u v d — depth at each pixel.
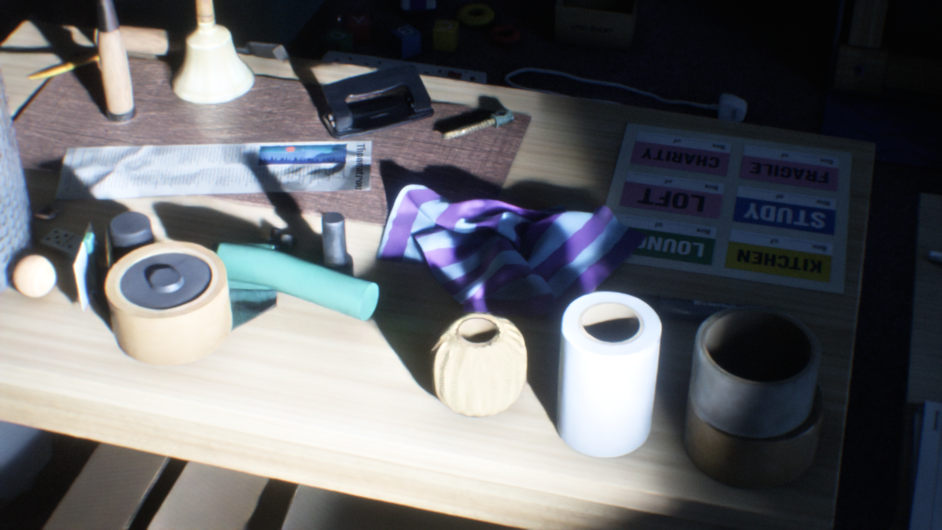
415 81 1.495
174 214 1.380
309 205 1.387
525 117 1.499
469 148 1.457
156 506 2.000
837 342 1.252
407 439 1.165
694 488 1.127
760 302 1.290
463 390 1.151
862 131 2.782
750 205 1.393
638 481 1.132
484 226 1.316
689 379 1.217
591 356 1.092
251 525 1.695
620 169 1.436
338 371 1.222
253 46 1.551
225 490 1.705
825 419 1.183
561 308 1.281
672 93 2.879
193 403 1.194
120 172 1.424
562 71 2.936
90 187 1.410
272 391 1.204
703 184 1.418
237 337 1.253
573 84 2.901
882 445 2.172
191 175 1.421
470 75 2.855
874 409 2.228
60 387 1.224
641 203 1.395
